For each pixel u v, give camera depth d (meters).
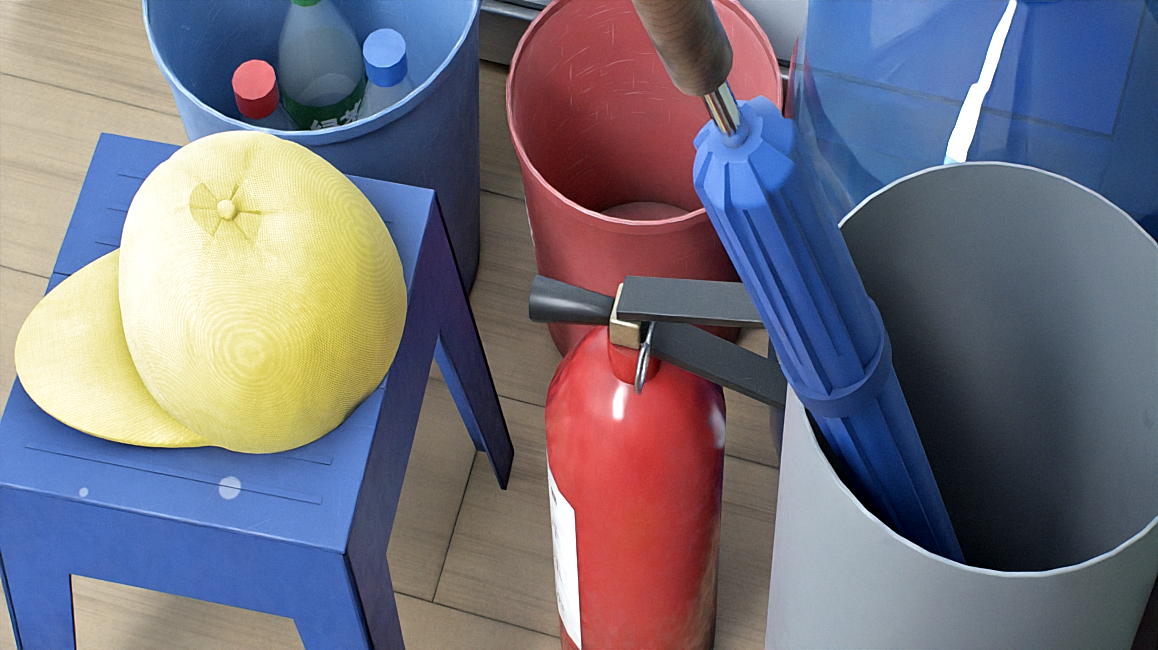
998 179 1.051
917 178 1.043
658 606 1.314
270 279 1.139
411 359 1.249
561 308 1.179
